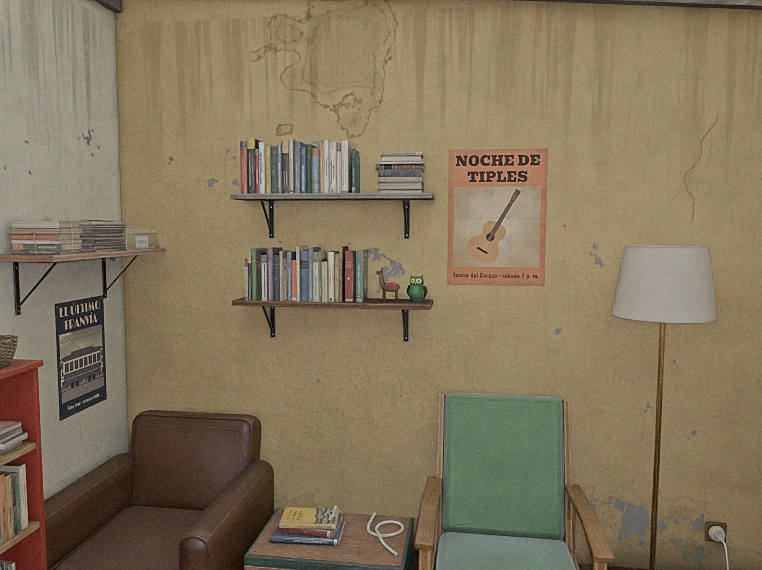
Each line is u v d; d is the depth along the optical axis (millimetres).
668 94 2701
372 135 2900
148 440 2972
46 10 2550
